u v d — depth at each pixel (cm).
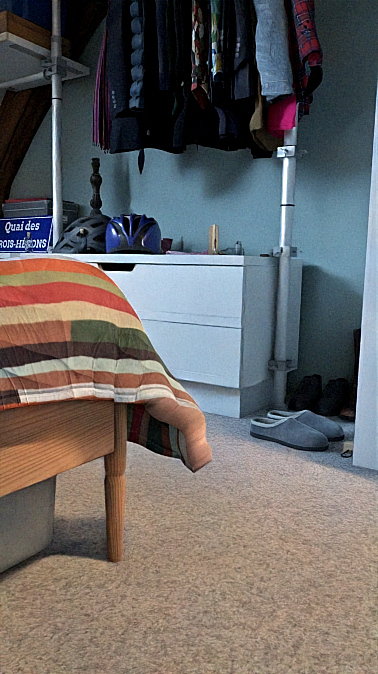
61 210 259.0
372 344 144.4
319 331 225.1
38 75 256.4
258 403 206.0
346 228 214.9
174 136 199.5
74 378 78.2
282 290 197.8
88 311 80.9
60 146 254.8
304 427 165.3
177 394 92.0
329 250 219.5
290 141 190.9
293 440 163.0
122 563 98.5
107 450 93.0
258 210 235.0
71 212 284.9
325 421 173.7
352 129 210.0
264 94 178.7
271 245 233.2
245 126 200.4
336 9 209.0
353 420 195.1
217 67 184.3
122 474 96.9
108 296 85.8
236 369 185.3
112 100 214.8
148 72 199.7
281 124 185.6
